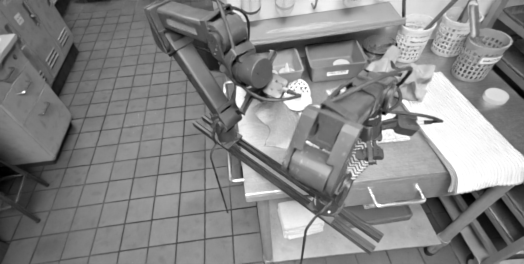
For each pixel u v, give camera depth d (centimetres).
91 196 193.7
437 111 98.0
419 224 146.2
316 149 46.5
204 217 178.4
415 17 112.2
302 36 101.8
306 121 44.5
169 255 165.6
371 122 67.1
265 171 87.4
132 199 190.2
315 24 105.5
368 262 155.6
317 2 101.6
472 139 90.1
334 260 157.3
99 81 269.2
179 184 193.9
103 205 189.3
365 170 87.1
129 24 329.0
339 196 72.5
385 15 105.1
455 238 160.5
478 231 139.4
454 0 99.0
